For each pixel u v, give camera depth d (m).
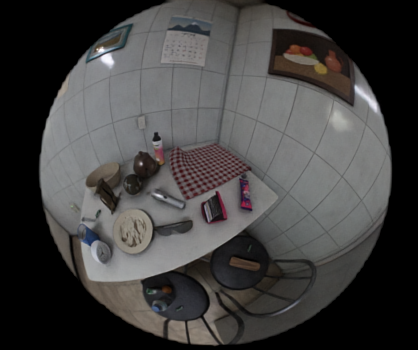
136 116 0.504
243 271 0.423
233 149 0.905
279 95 0.435
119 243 0.232
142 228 0.322
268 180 0.693
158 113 0.583
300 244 0.516
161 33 0.189
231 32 0.335
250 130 0.698
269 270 0.701
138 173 0.471
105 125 0.390
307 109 0.344
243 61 0.485
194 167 0.643
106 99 0.302
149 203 0.421
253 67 0.461
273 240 0.754
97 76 0.153
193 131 0.827
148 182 0.511
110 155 0.511
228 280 0.381
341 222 0.258
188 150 0.789
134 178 0.393
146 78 0.388
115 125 0.440
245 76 0.543
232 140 0.880
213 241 0.345
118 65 0.210
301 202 0.506
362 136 0.121
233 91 0.683
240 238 0.600
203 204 0.464
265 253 0.514
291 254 0.587
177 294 0.273
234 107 0.739
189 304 0.232
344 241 0.200
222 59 0.522
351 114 0.143
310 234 0.449
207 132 0.911
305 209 0.486
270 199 0.528
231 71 0.607
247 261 0.444
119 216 0.313
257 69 0.450
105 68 0.158
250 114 0.650
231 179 0.614
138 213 0.355
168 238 0.325
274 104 0.485
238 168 0.688
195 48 0.381
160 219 0.377
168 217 0.391
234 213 0.449
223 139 0.972
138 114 0.504
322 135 0.326
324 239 0.347
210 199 0.430
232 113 0.778
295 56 0.216
